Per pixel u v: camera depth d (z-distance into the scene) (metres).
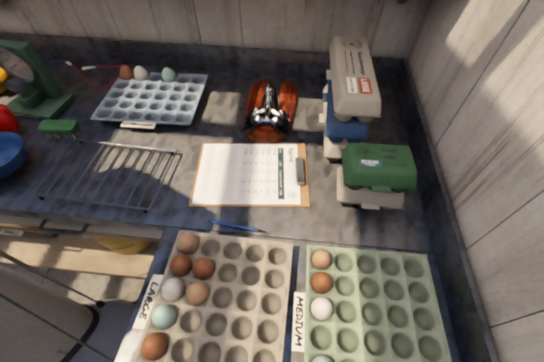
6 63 0.831
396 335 0.531
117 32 0.996
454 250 0.567
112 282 1.463
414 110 0.824
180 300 0.550
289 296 0.584
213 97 0.965
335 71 0.707
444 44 0.716
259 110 0.858
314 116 0.914
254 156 0.802
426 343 0.533
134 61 1.062
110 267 1.225
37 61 0.829
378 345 0.530
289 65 1.012
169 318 0.513
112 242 1.103
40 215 0.701
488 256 0.495
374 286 0.587
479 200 0.531
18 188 0.735
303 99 0.964
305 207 0.711
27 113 0.874
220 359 0.494
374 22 0.887
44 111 0.880
